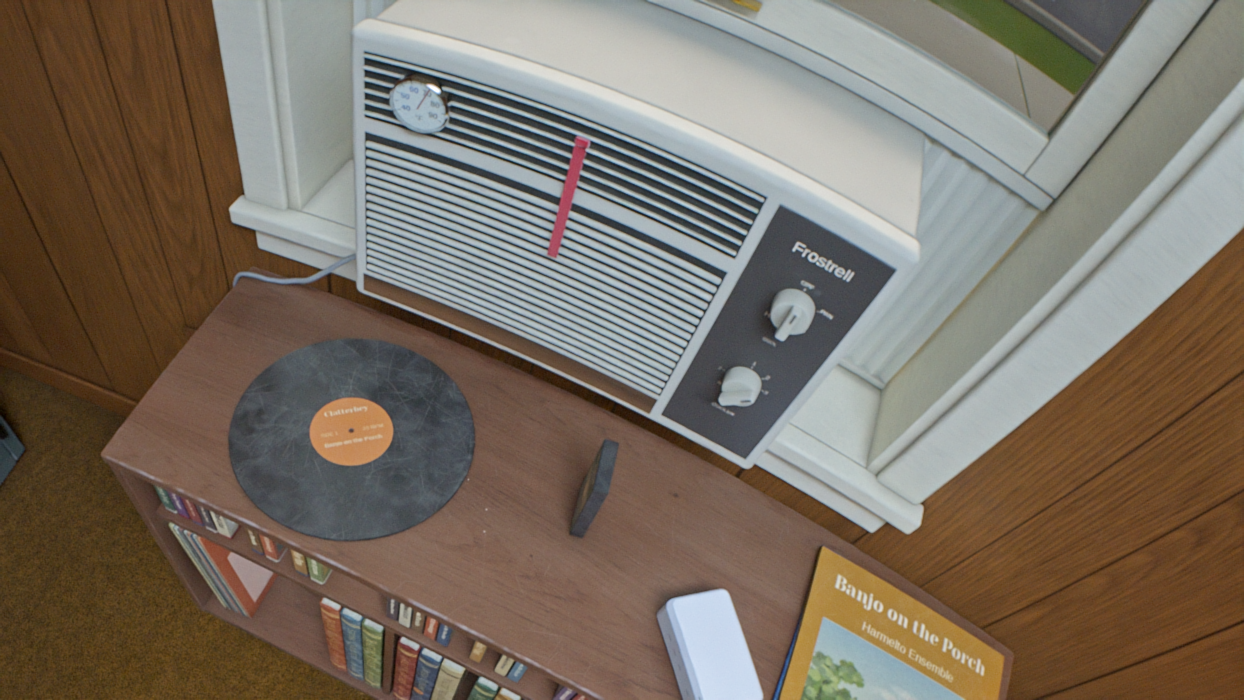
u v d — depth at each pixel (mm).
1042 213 460
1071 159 388
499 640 819
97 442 1666
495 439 880
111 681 1527
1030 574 720
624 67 464
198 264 1028
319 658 1385
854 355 769
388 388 892
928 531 777
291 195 814
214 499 858
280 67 629
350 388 892
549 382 931
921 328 677
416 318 938
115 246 1065
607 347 689
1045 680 852
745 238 493
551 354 739
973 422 593
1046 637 785
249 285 940
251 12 557
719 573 842
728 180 454
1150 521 535
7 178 984
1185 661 632
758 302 541
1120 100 306
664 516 859
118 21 623
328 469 863
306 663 1402
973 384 568
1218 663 590
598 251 584
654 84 459
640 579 838
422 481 860
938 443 645
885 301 469
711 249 521
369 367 900
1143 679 710
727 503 865
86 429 1676
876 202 435
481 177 566
